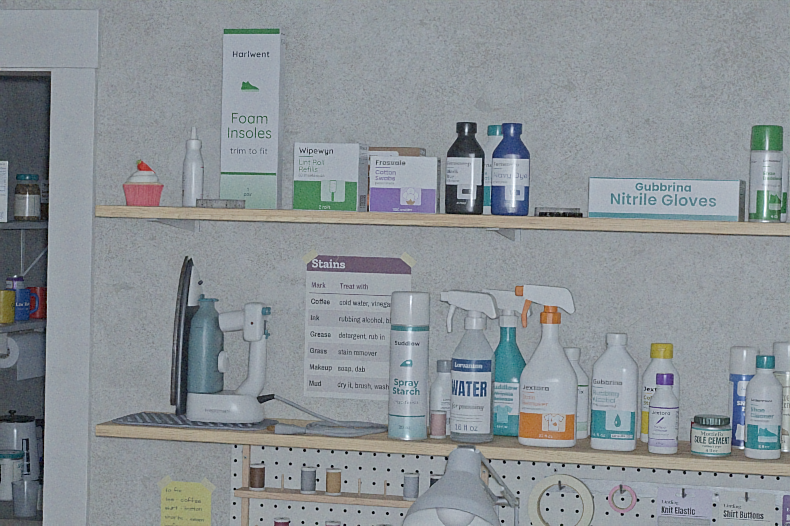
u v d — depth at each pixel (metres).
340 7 3.156
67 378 3.277
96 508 3.289
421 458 3.121
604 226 2.817
